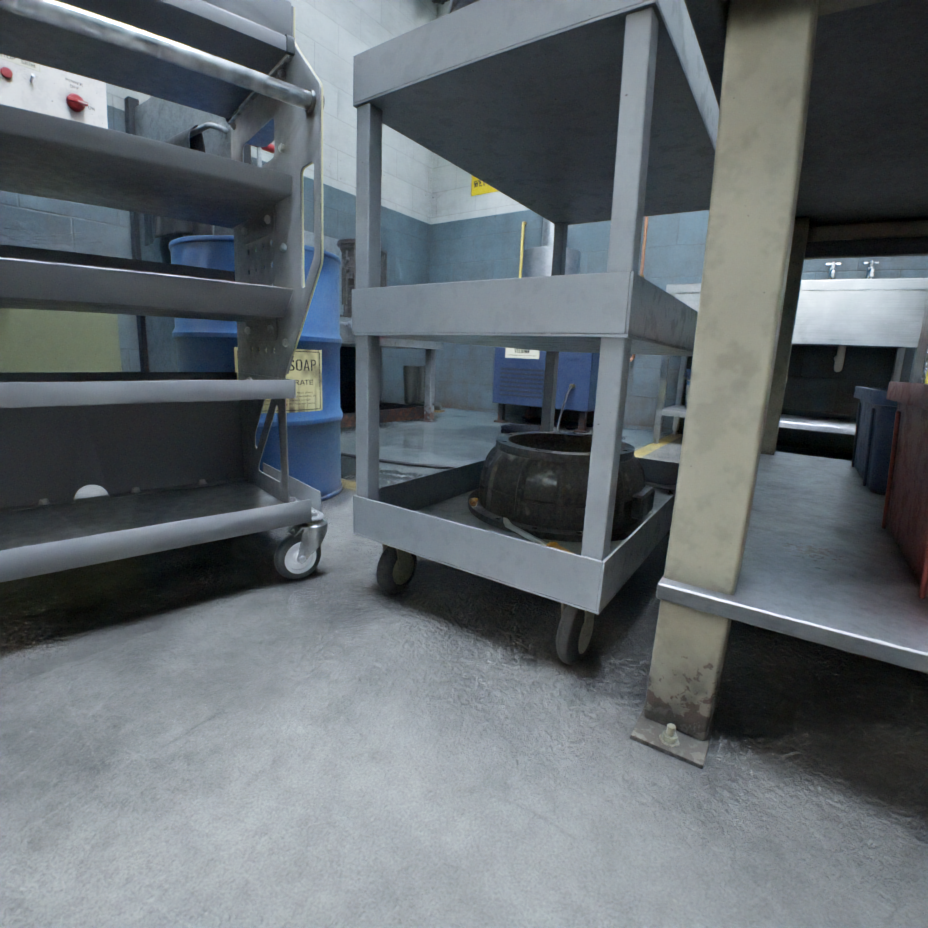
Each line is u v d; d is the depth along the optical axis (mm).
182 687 632
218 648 723
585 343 768
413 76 667
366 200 754
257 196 859
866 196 1120
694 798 495
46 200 2082
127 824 437
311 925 366
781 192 446
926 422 593
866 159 926
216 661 691
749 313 477
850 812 476
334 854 424
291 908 377
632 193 535
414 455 2226
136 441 1044
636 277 554
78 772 489
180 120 2024
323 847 430
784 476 1147
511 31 578
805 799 493
